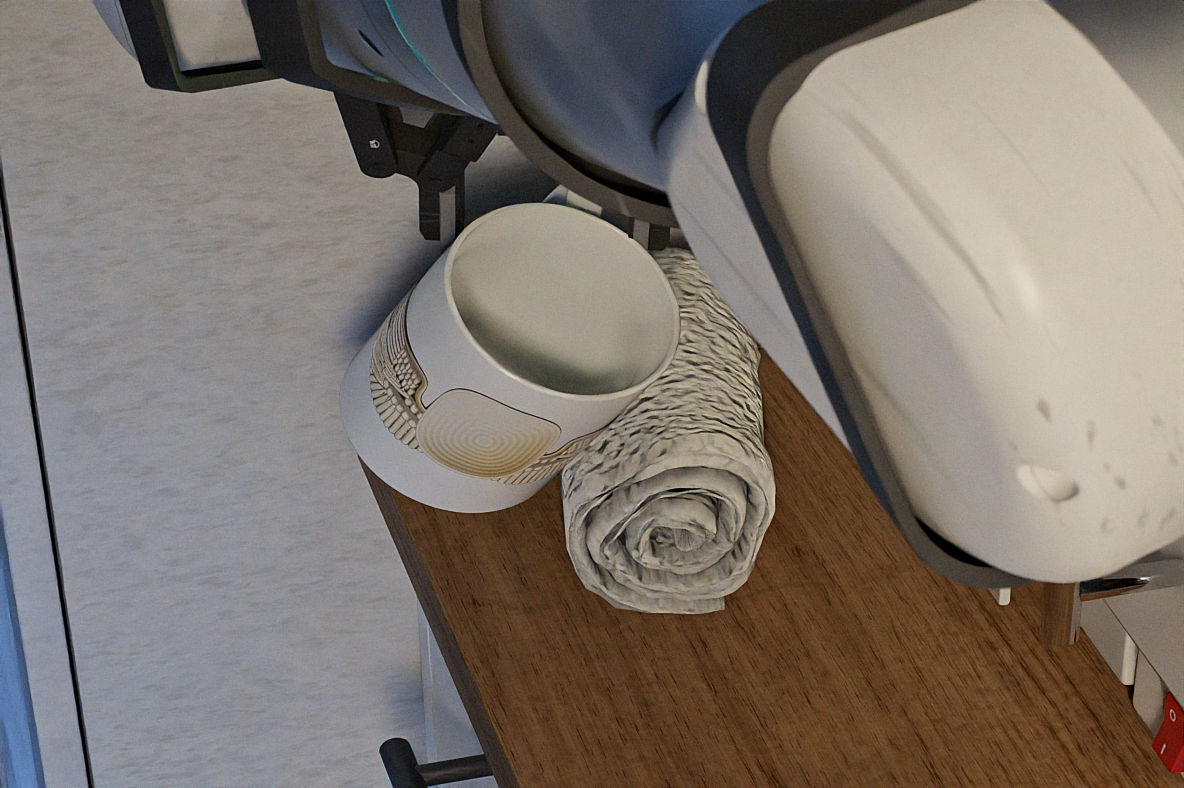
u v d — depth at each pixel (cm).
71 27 122.8
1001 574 47.7
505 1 56.5
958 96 42.2
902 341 44.2
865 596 121.1
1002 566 46.7
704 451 117.3
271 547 139.8
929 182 41.8
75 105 124.8
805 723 114.8
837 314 46.0
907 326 43.7
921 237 42.0
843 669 117.4
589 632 119.5
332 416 136.5
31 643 139.9
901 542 124.0
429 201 111.0
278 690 144.6
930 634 119.1
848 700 115.9
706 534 118.7
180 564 139.1
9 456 133.9
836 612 120.3
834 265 44.8
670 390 120.6
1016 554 45.6
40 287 129.3
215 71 78.6
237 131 127.3
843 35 43.1
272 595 141.4
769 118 43.3
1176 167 41.9
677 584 120.8
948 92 42.2
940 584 121.7
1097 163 41.8
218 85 77.0
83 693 142.0
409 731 148.0
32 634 139.6
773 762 113.0
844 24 43.3
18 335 130.6
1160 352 42.1
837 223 43.7
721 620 120.0
